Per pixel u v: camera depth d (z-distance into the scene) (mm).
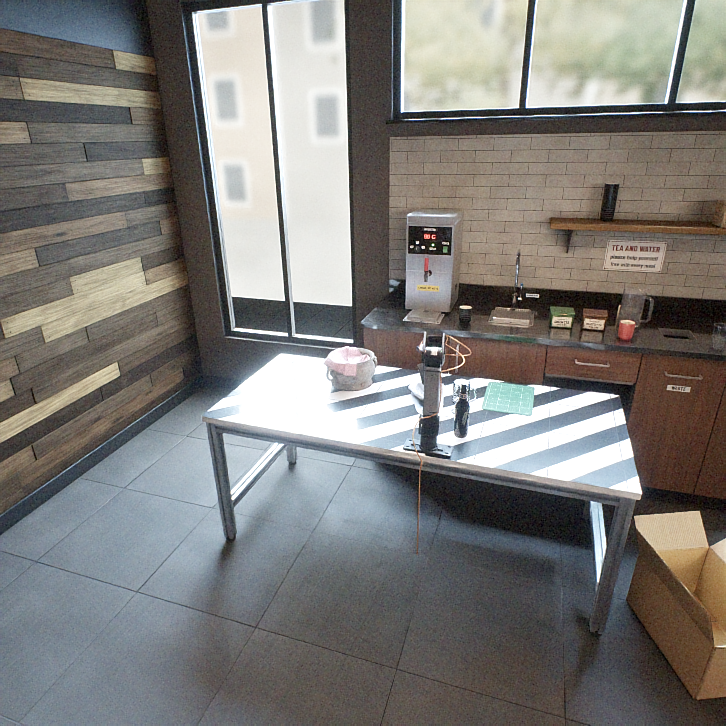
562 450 1999
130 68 3155
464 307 2877
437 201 3113
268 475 3103
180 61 3288
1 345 2570
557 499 2845
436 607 2205
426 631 2098
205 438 3506
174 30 3224
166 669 1965
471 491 2926
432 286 2970
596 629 2056
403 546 2542
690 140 2601
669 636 1933
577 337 2625
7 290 2571
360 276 3466
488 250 3128
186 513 2797
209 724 1775
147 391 3634
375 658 1993
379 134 3076
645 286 2928
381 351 2959
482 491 2924
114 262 3214
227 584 2341
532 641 2045
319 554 2502
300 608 2214
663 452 2663
